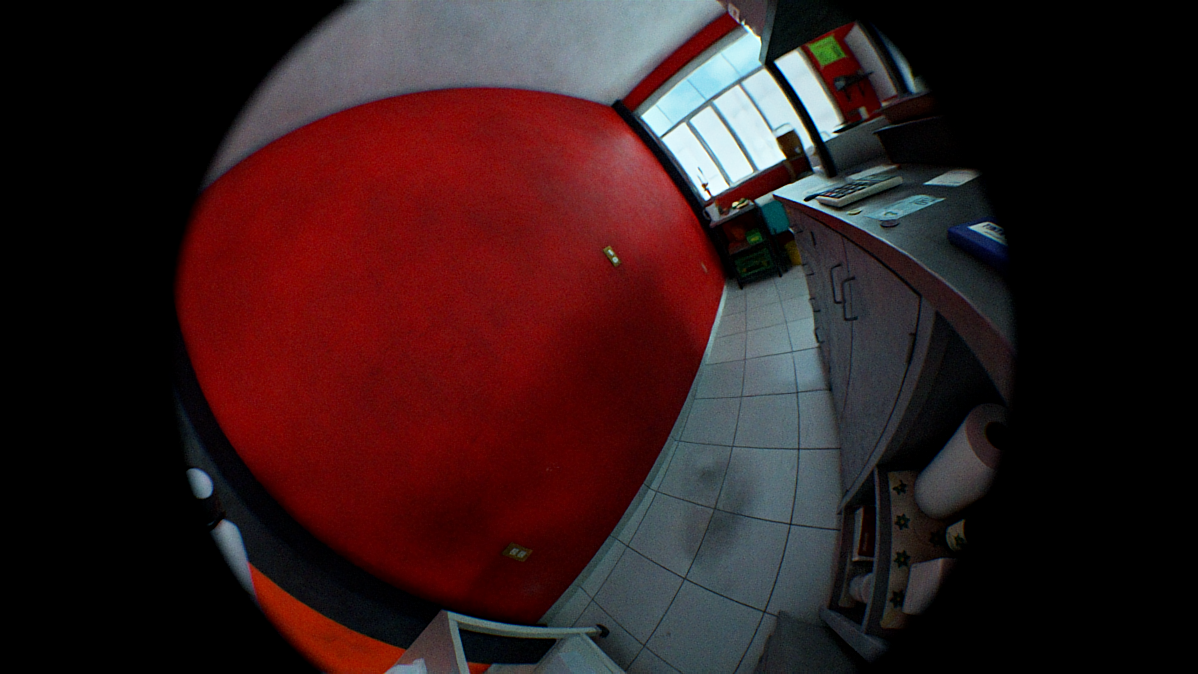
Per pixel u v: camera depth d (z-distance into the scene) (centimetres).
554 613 53.4
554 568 61.2
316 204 26.3
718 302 187.2
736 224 189.4
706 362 150.8
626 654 28.6
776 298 142.6
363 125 30.3
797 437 64.5
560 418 76.4
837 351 45.1
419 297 52.5
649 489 98.5
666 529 73.3
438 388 53.5
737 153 137.7
